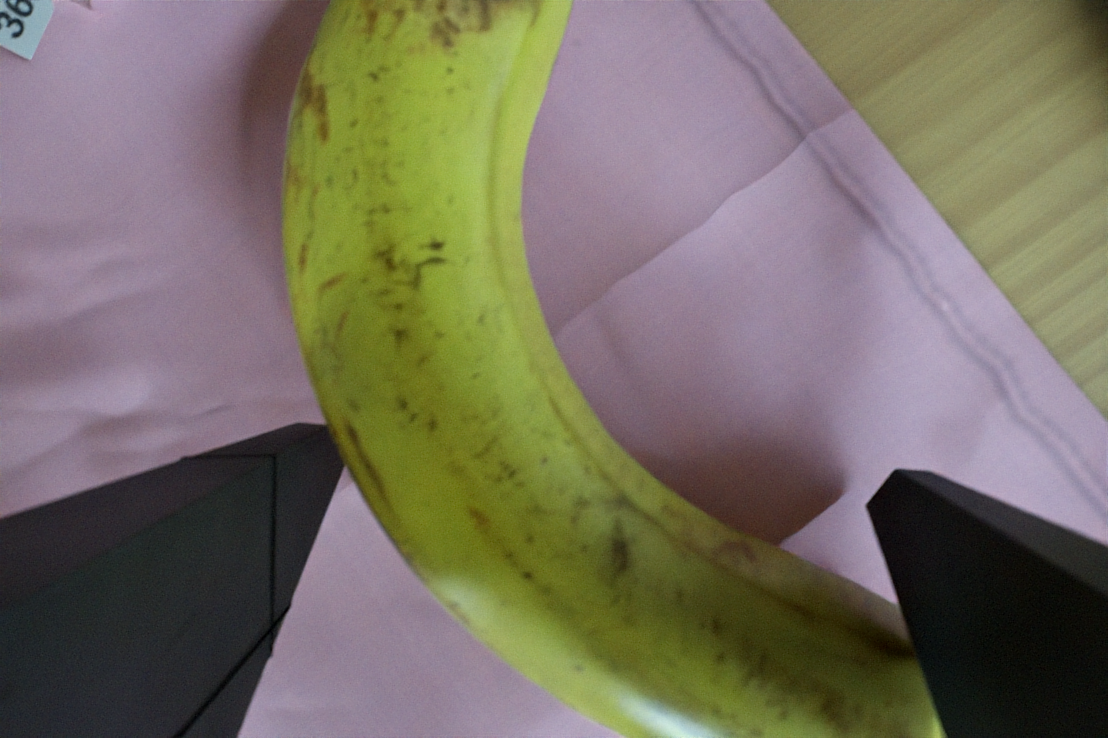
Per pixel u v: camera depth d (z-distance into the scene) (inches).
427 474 2.88
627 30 3.99
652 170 3.98
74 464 4.33
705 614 2.90
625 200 4.00
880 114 3.89
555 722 4.03
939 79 3.85
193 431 4.26
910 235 3.84
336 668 4.17
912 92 3.87
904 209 3.84
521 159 3.51
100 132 4.32
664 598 2.89
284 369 4.20
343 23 3.12
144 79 4.29
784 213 3.90
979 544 2.65
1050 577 2.25
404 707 4.12
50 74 4.35
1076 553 2.34
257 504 2.82
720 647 2.86
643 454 3.98
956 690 2.73
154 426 4.28
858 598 3.27
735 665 2.85
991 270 3.83
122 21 4.29
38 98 4.36
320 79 3.09
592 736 4.01
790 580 3.17
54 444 4.35
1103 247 3.77
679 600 2.90
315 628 4.18
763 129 3.92
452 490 2.86
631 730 2.92
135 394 4.29
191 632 2.38
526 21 3.25
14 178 4.37
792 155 3.90
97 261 4.32
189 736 2.41
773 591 3.04
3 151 4.38
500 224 3.23
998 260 3.82
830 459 3.88
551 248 4.04
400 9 3.04
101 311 4.32
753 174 3.92
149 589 2.11
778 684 2.86
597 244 4.01
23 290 4.37
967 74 3.84
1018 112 3.81
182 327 4.26
